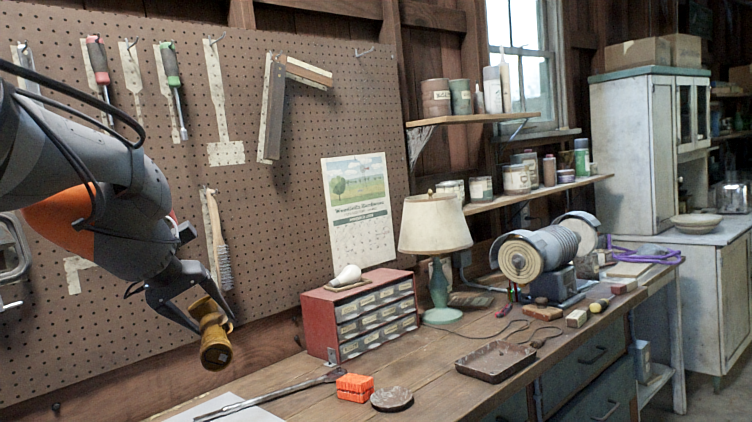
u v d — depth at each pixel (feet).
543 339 4.718
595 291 6.093
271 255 4.816
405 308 5.492
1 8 3.415
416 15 6.566
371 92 5.677
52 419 3.683
